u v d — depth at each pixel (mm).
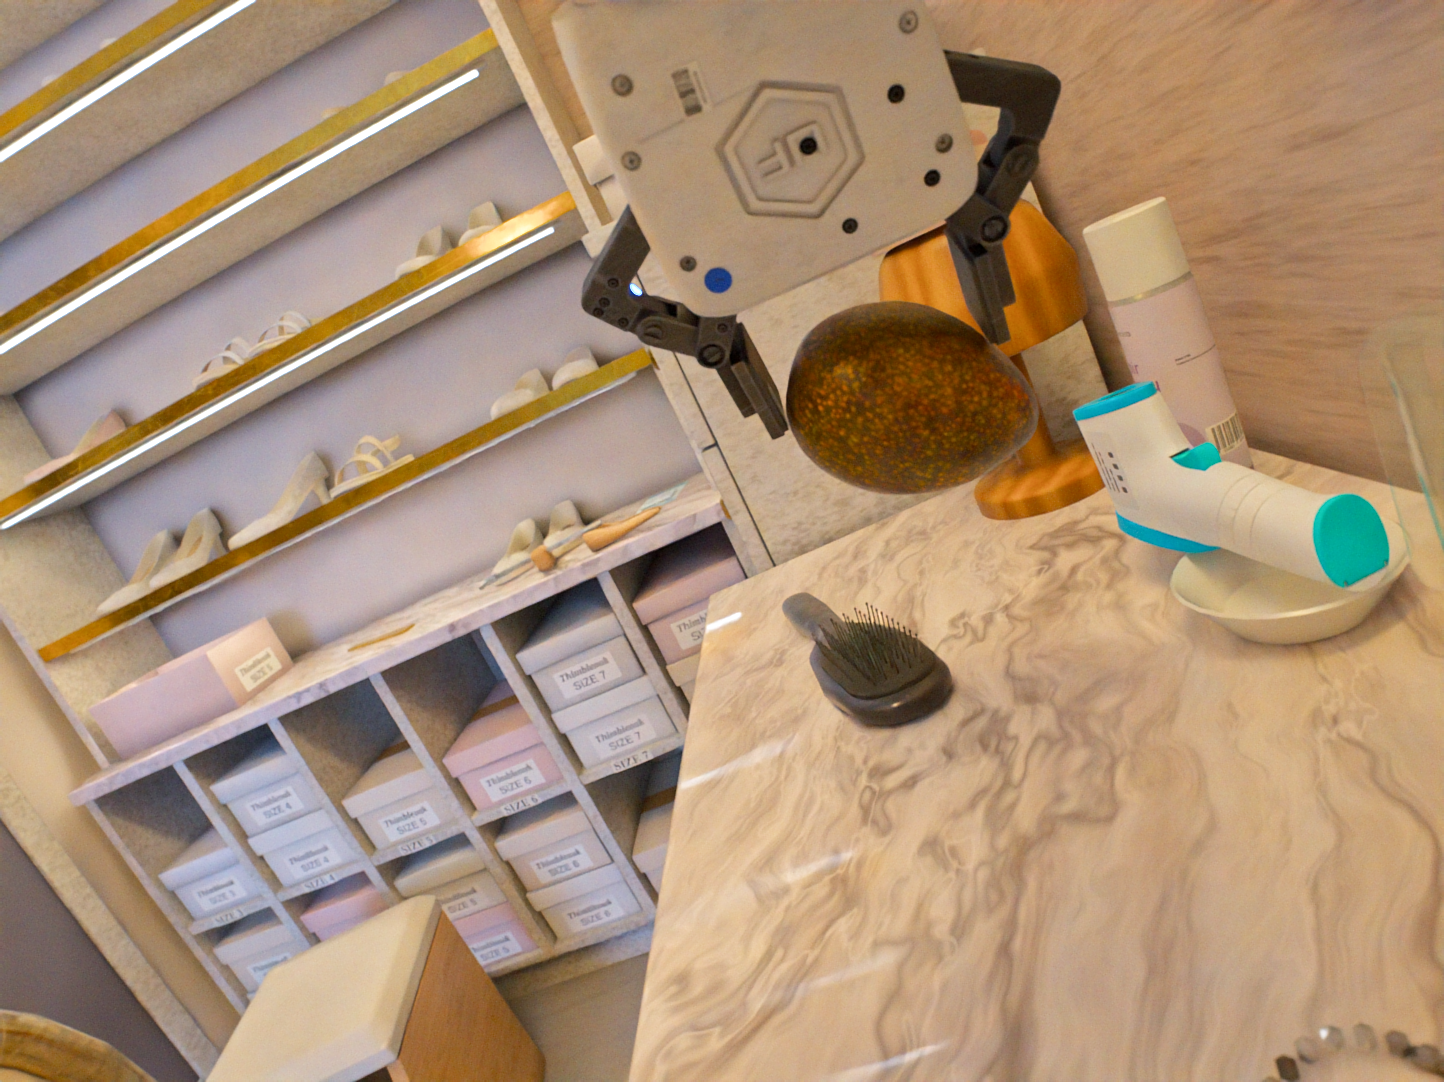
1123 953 233
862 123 213
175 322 1523
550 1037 1359
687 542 1538
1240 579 379
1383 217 361
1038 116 238
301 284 1504
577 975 1485
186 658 1579
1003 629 458
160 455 1527
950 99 214
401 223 1476
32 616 1418
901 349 268
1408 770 244
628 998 1373
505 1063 1180
